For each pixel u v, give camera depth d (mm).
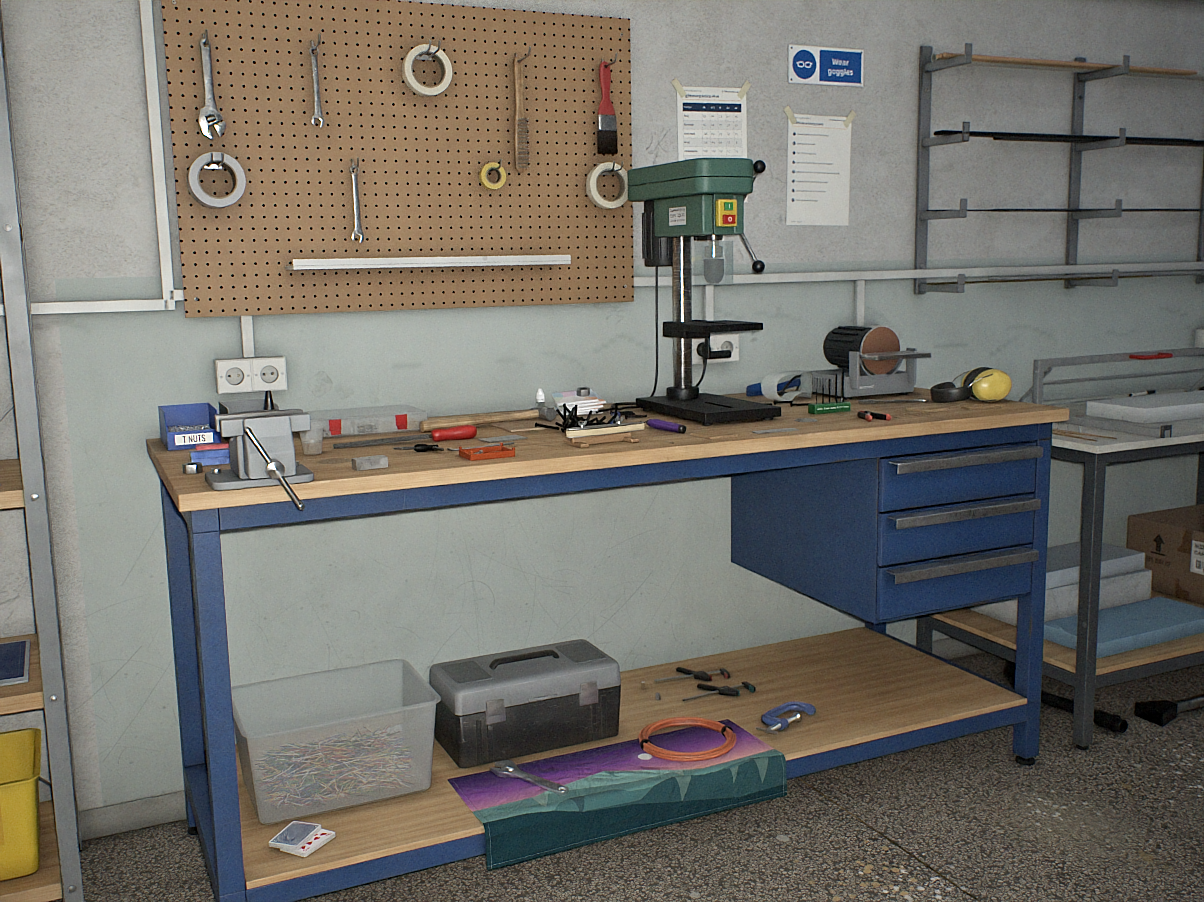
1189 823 2595
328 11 2577
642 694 2931
